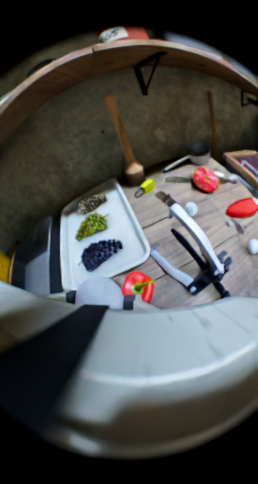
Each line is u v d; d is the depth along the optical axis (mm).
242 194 307
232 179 321
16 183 336
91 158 419
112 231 411
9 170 271
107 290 80
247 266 223
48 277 349
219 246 280
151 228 374
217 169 395
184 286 275
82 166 435
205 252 192
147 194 441
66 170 419
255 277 198
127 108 272
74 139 323
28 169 325
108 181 498
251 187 311
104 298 75
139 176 426
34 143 256
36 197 449
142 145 430
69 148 346
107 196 502
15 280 574
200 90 167
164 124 350
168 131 382
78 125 282
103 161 450
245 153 339
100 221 402
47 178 406
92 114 262
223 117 269
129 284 255
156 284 301
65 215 519
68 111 219
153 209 402
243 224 270
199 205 353
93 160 430
